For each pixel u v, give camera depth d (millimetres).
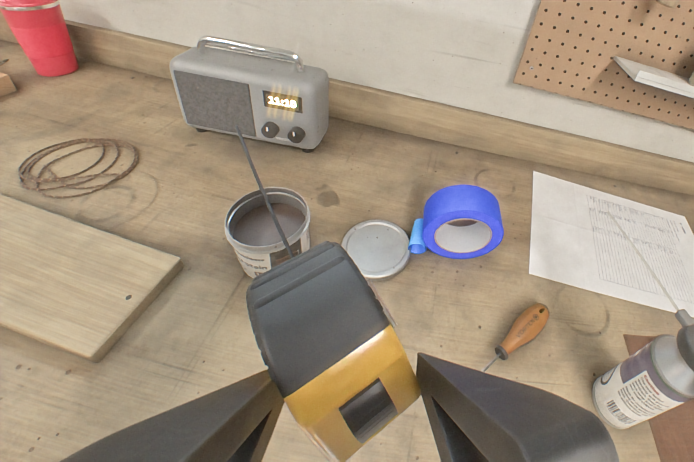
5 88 478
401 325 367
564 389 342
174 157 482
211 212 422
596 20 546
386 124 686
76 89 546
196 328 303
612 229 594
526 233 541
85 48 613
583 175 727
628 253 550
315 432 74
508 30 588
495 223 423
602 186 707
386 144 654
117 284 297
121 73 624
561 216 595
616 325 426
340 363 81
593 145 690
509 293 437
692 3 517
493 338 378
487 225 425
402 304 389
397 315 376
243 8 582
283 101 498
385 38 607
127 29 611
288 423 261
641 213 655
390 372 88
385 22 590
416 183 581
